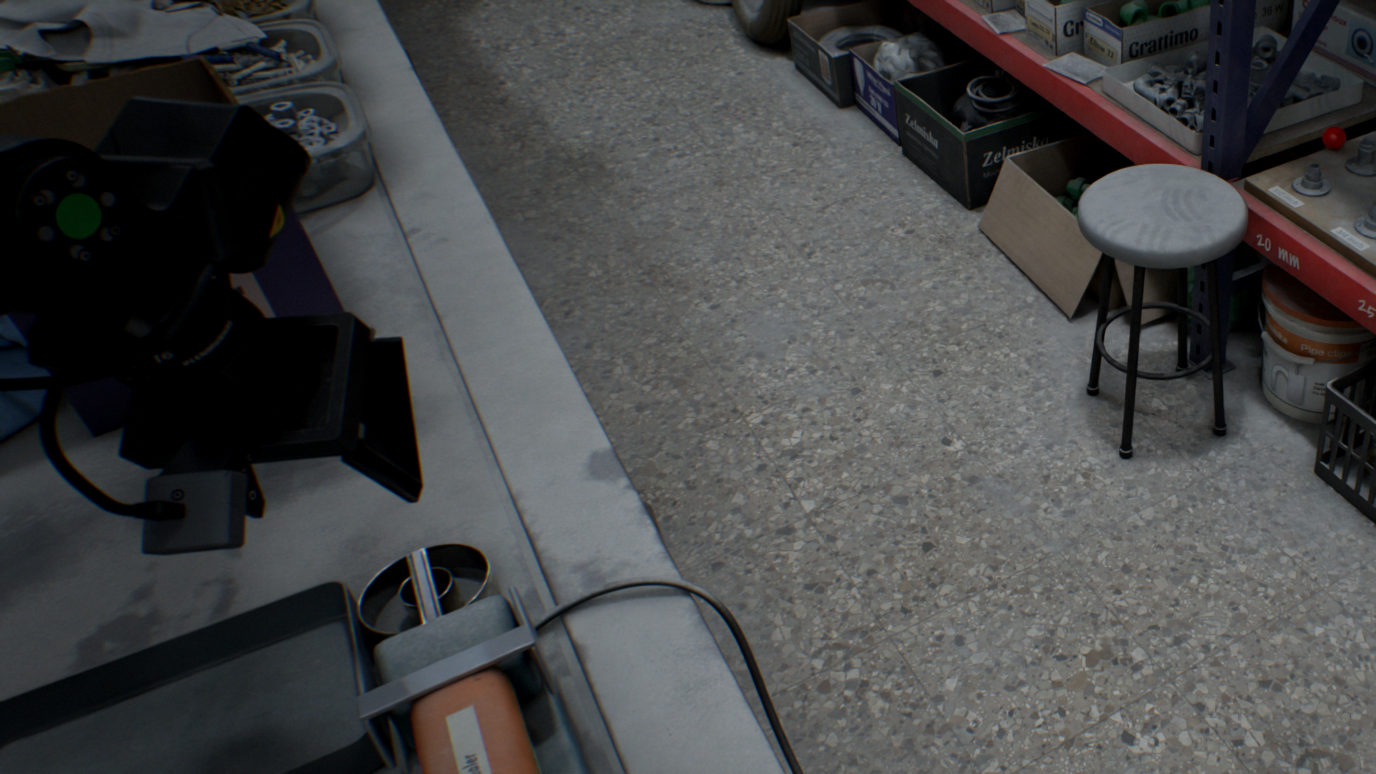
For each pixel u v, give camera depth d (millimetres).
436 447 926
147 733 721
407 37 3407
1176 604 1827
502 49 3355
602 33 3454
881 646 1754
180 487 551
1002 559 1892
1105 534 1938
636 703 739
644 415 2147
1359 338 2022
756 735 723
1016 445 2102
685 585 805
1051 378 2251
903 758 1609
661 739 719
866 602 1818
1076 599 1831
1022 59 2421
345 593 770
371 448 636
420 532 856
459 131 2972
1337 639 1780
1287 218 1930
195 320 527
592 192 2753
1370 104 2260
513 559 837
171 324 512
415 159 1266
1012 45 2442
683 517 1951
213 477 554
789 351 2301
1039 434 2126
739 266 2526
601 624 787
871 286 2477
